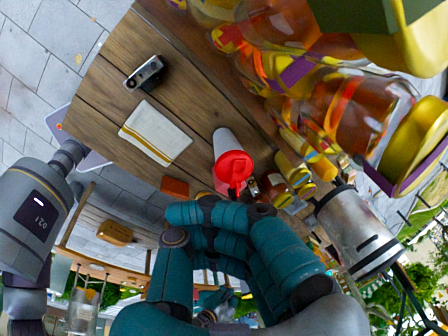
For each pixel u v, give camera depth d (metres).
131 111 0.452
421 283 11.459
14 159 1.068
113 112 0.439
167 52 0.379
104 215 1.424
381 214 4.152
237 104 0.508
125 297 4.035
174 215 0.152
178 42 0.369
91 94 0.388
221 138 0.480
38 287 0.294
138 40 0.341
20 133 0.963
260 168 0.690
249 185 0.637
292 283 0.076
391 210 4.330
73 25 0.688
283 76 0.107
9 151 1.002
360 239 0.480
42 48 0.685
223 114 0.520
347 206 0.582
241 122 0.549
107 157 0.521
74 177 1.398
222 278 4.010
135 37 0.335
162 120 0.486
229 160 0.391
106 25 0.769
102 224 1.472
